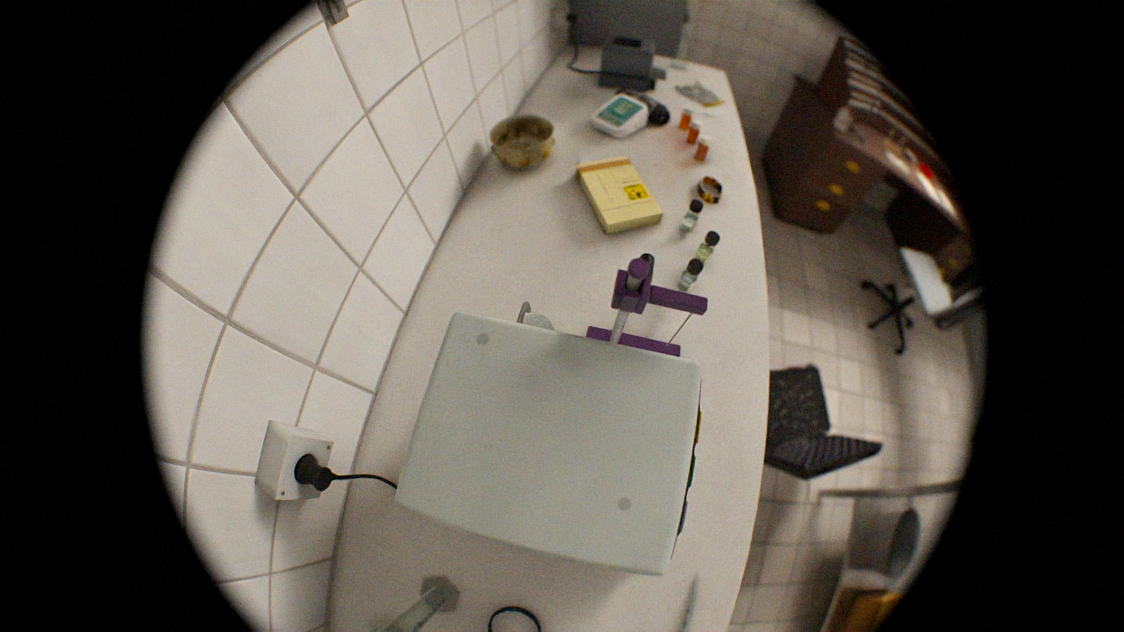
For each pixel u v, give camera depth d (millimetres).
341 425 407
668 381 281
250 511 232
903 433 1220
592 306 531
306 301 310
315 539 345
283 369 289
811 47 1058
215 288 183
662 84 818
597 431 267
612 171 608
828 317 1494
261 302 244
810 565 1043
